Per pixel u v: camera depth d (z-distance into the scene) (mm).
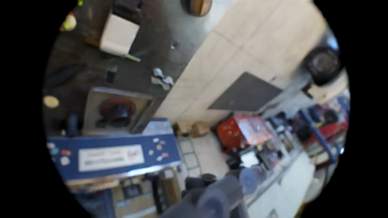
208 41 1631
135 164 1857
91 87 540
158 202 3181
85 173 1425
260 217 3209
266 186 4147
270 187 4242
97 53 448
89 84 533
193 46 587
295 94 5099
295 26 1933
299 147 8649
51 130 634
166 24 466
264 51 2184
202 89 2417
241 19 1530
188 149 3413
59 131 602
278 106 5498
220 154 3948
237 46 1875
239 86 2826
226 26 1544
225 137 3839
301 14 1753
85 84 525
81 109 621
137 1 372
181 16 462
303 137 8927
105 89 568
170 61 607
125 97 676
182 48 575
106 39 355
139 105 769
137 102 742
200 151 3594
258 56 2237
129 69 558
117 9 317
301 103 7166
